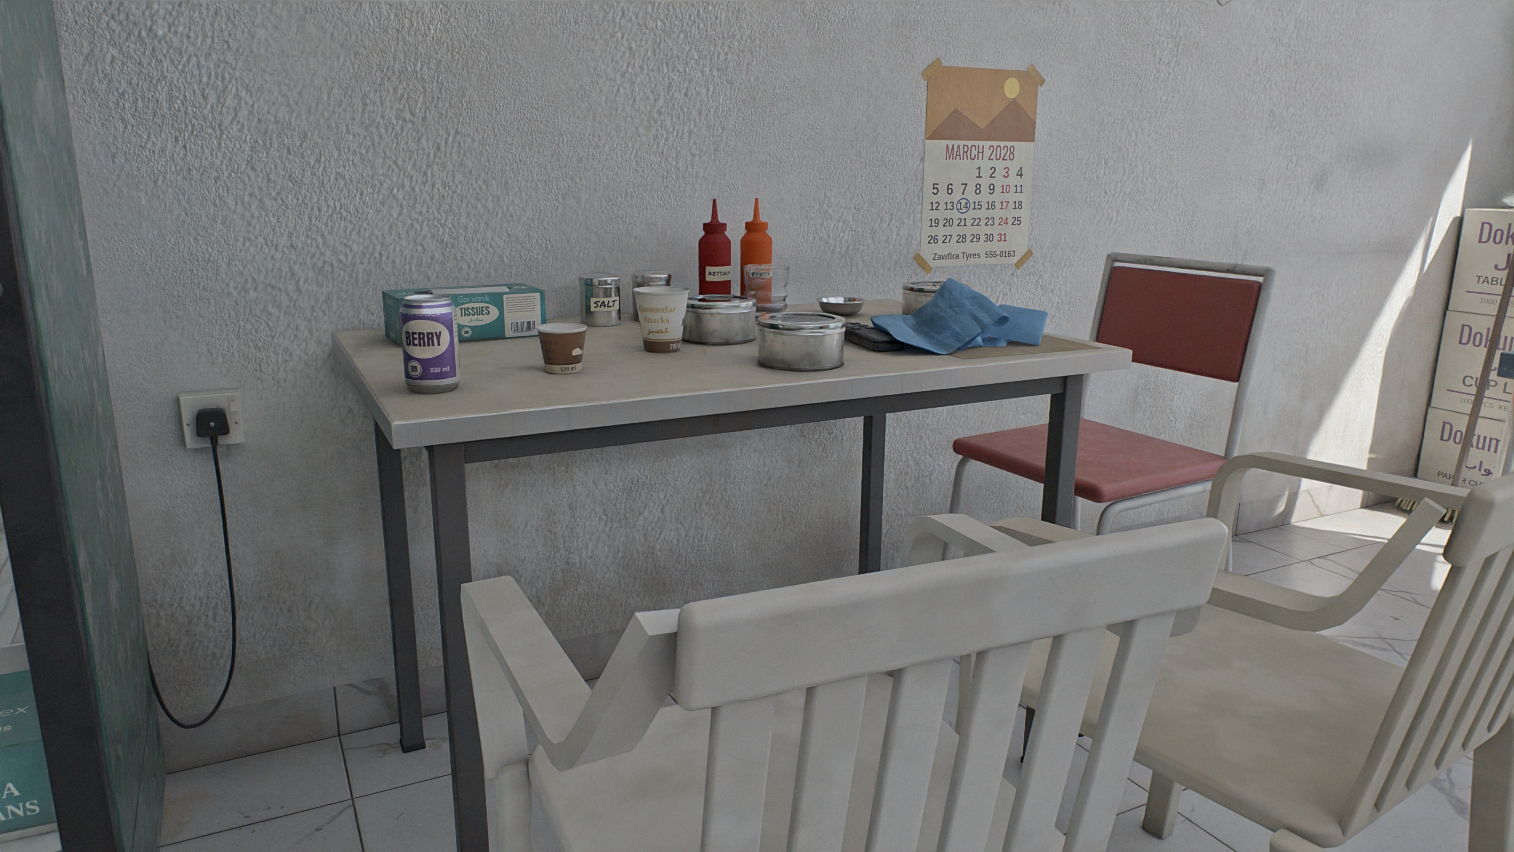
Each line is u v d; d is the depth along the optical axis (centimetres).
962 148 223.4
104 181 154.2
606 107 186.2
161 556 168.9
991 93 223.7
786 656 61.0
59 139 134.4
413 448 183.8
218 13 156.1
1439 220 307.7
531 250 185.7
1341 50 271.9
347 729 189.4
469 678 127.6
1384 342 308.5
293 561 178.6
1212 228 264.3
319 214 168.5
